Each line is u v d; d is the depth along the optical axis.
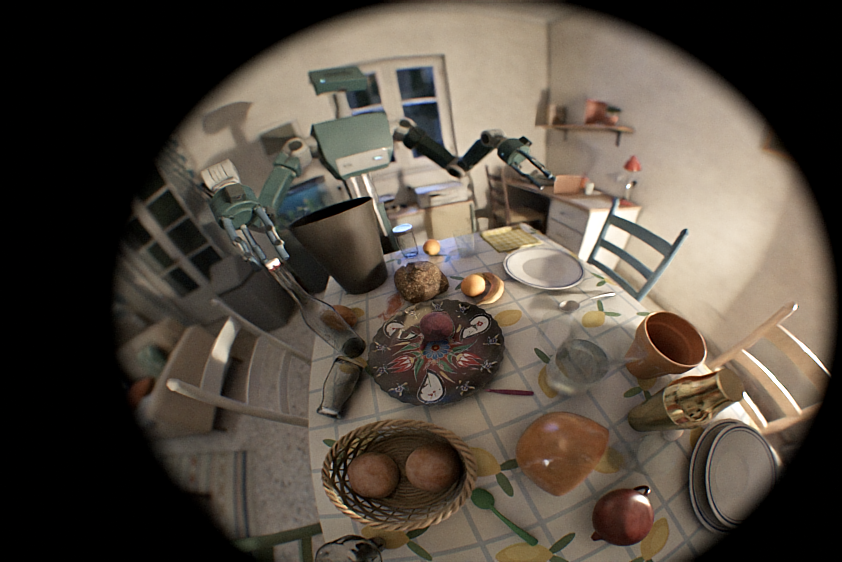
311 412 0.348
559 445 0.204
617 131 1.008
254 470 0.658
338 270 0.531
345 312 0.484
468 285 0.532
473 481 0.215
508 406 0.354
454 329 0.482
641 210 1.250
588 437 0.205
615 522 0.137
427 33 0.639
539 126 1.572
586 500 0.212
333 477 0.221
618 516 0.143
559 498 0.223
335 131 0.481
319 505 0.208
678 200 0.940
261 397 1.041
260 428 0.871
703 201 0.785
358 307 0.583
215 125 0.552
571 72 0.929
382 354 0.431
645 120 0.794
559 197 1.315
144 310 0.993
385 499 0.229
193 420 0.585
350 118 0.476
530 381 0.386
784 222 0.392
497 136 0.546
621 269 1.687
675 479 0.195
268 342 0.567
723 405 0.133
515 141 0.515
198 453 0.611
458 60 0.898
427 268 0.560
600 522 0.149
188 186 0.700
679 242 0.494
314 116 0.928
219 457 0.646
